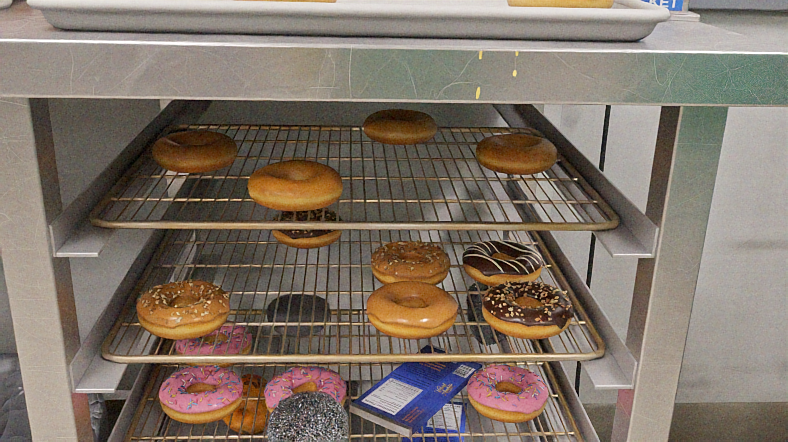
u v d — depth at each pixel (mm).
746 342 1484
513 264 865
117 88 532
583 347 772
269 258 1373
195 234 1240
